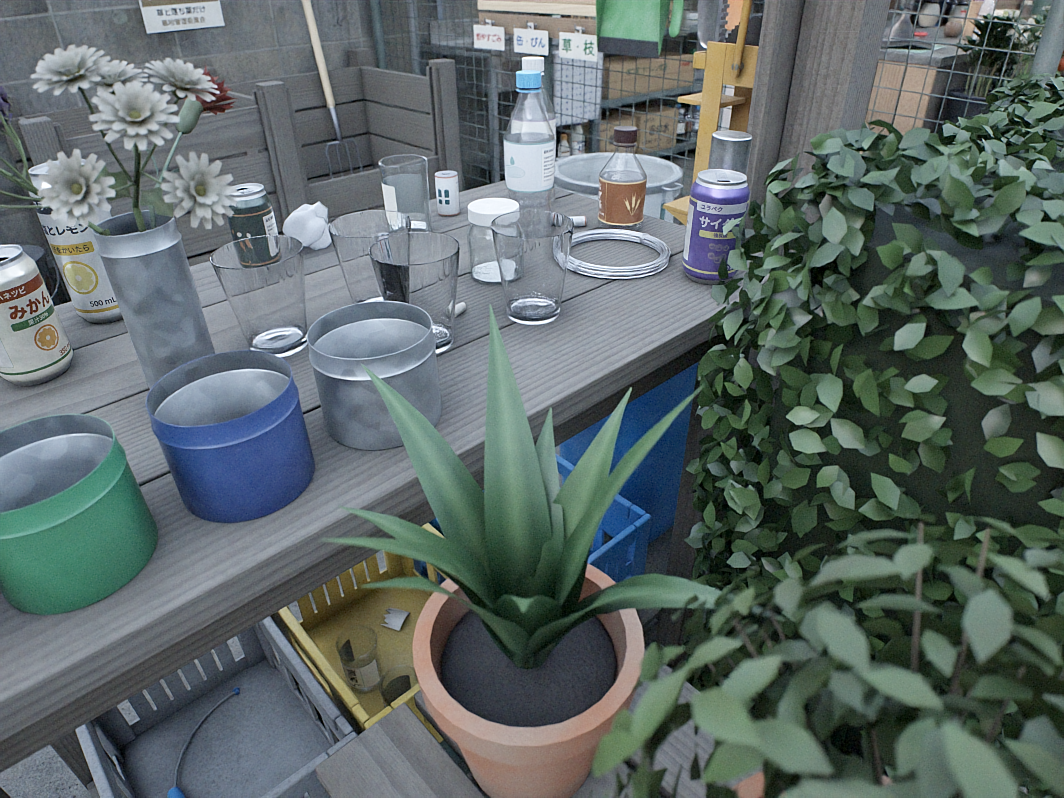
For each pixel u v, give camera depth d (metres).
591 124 3.637
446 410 0.574
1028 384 0.366
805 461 0.504
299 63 2.836
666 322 0.707
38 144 1.757
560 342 0.672
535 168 0.853
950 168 0.400
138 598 0.405
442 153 2.698
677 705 0.301
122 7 2.316
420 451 0.431
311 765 0.769
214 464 0.431
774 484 0.494
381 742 0.512
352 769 0.494
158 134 0.361
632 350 0.658
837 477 0.470
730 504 0.530
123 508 0.403
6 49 2.133
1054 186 0.393
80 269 0.673
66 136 2.269
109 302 0.702
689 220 0.763
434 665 0.424
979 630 0.185
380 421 0.513
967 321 0.384
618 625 0.448
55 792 1.047
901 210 0.509
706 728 0.188
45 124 1.749
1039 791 0.519
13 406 0.583
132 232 0.544
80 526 0.376
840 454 0.525
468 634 0.457
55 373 0.617
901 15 2.553
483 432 0.548
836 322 0.429
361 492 0.487
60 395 0.597
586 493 0.415
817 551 0.579
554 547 0.423
